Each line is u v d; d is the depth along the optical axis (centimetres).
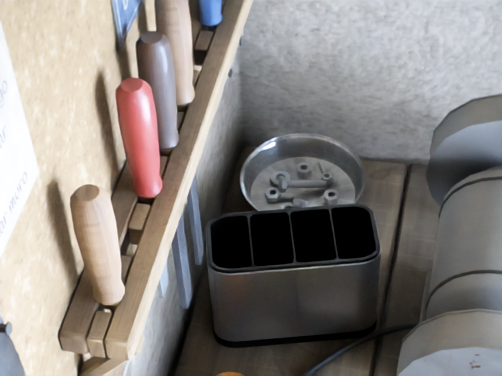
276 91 139.7
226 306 119.4
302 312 120.9
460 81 132.6
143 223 84.3
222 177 140.4
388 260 132.1
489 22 125.5
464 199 112.1
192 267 130.1
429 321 101.4
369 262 115.8
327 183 138.0
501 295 103.3
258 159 139.3
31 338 73.2
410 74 133.3
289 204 135.3
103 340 77.7
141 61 82.1
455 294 105.0
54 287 76.3
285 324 122.3
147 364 114.7
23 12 64.7
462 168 120.1
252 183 139.0
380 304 127.9
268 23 132.0
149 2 89.6
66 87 73.4
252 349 124.6
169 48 82.0
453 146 118.0
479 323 98.0
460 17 125.8
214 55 96.4
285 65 136.3
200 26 99.1
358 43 131.4
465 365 98.6
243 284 116.6
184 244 99.4
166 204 85.4
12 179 66.0
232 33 98.2
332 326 123.2
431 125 138.6
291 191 138.0
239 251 124.4
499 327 97.6
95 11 77.1
